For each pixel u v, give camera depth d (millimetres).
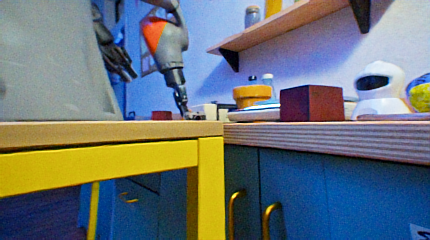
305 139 279
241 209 397
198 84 1569
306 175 303
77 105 235
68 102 229
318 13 855
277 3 943
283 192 330
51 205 2874
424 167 221
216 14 1417
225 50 1187
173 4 767
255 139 343
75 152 159
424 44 681
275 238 342
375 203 247
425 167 221
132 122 177
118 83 3210
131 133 176
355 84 396
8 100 198
